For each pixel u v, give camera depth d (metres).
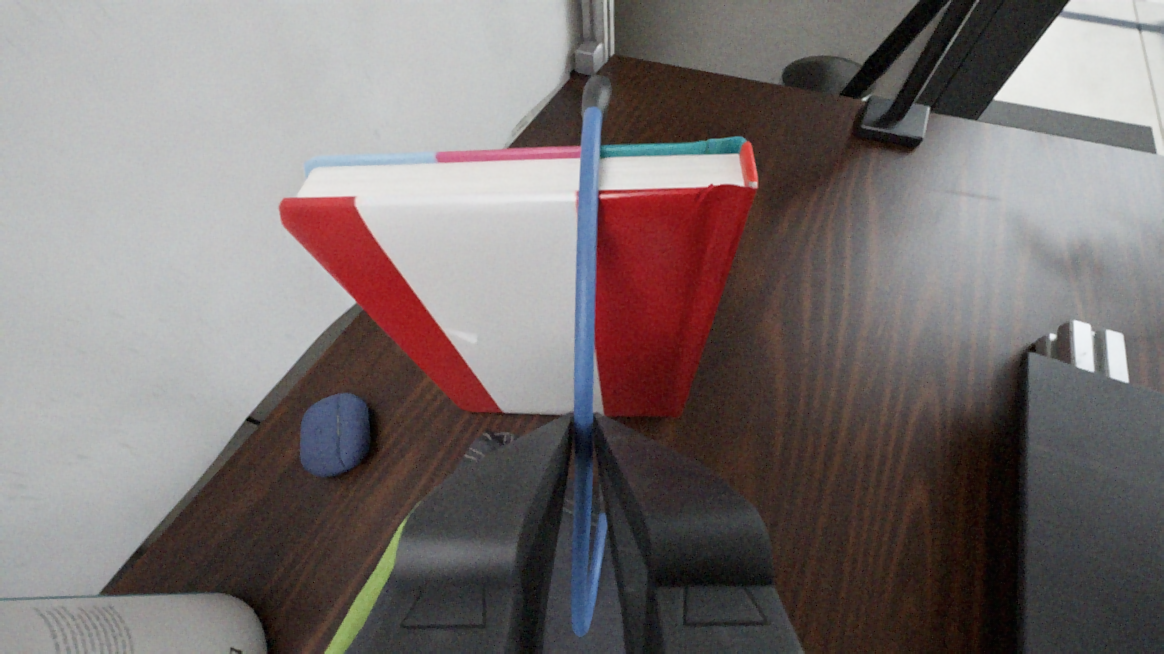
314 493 0.294
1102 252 0.350
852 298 0.344
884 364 0.313
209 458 0.307
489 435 0.298
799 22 1.041
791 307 0.343
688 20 1.149
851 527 0.260
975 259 0.355
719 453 0.288
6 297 0.197
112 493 0.259
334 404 0.302
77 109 0.195
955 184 0.400
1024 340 0.315
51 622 0.167
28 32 0.175
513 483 0.082
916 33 0.779
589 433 0.132
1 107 0.177
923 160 0.419
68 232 0.207
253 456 0.310
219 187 0.254
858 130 0.440
